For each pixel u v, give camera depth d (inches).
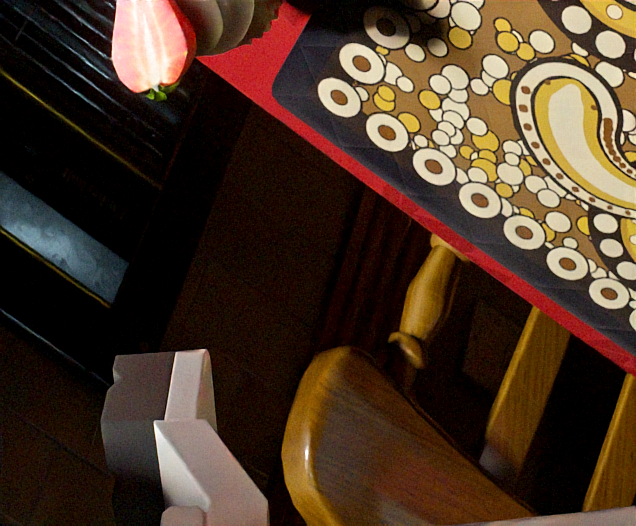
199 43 13.39
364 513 20.82
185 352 6.30
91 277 40.69
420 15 15.33
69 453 39.16
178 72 12.80
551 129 16.12
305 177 49.49
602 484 24.49
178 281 43.02
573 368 72.77
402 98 16.58
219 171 45.89
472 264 53.37
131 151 43.82
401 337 22.24
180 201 44.37
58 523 37.96
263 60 17.15
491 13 14.94
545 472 69.14
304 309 46.97
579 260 17.98
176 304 43.81
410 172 17.66
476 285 53.03
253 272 46.29
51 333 39.36
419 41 15.68
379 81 16.47
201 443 5.60
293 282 47.17
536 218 17.57
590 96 15.45
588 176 16.57
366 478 20.97
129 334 41.07
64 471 38.80
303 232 48.37
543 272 18.42
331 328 46.00
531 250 18.13
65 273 40.34
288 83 17.05
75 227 40.43
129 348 40.86
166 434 5.66
